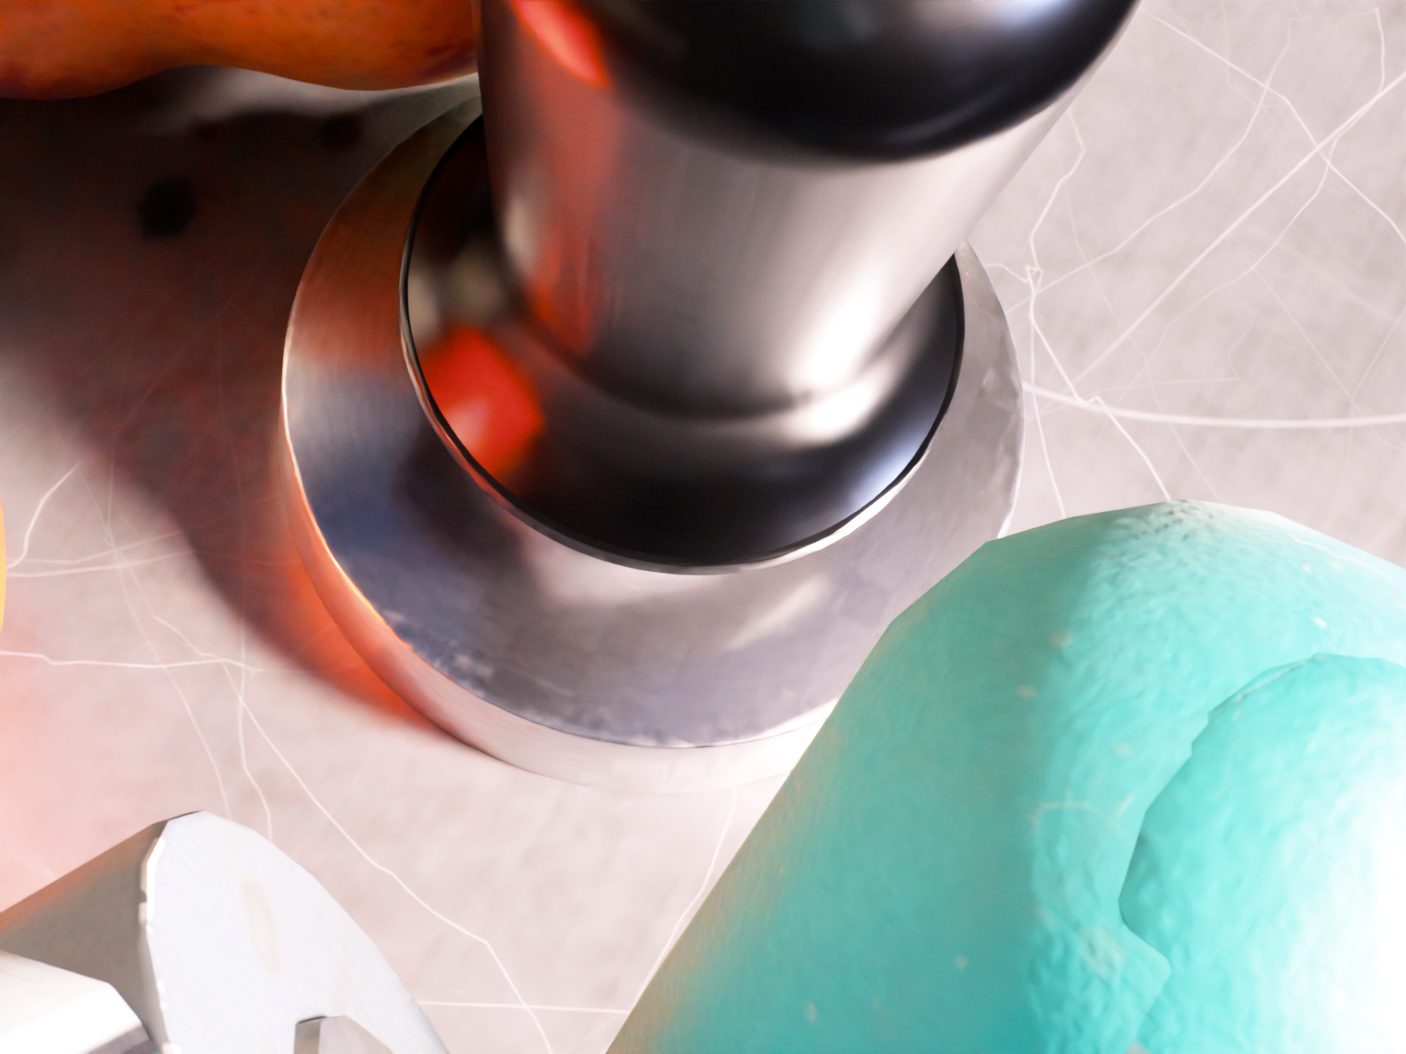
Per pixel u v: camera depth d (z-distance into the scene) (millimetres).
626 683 280
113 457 292
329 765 285
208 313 298
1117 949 78
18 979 69
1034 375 306
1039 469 303
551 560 283
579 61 212
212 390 296
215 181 303
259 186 303
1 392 293
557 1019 280
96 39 278
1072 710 80
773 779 289
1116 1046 78
